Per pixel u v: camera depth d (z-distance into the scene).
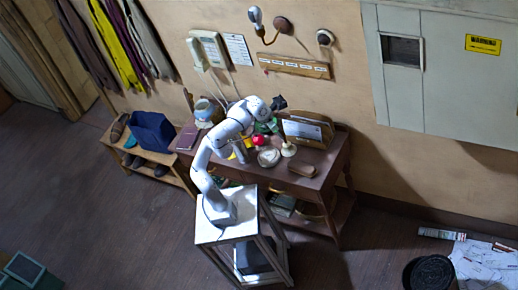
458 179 2.459
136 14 2.016
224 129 1.815
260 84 2.287
